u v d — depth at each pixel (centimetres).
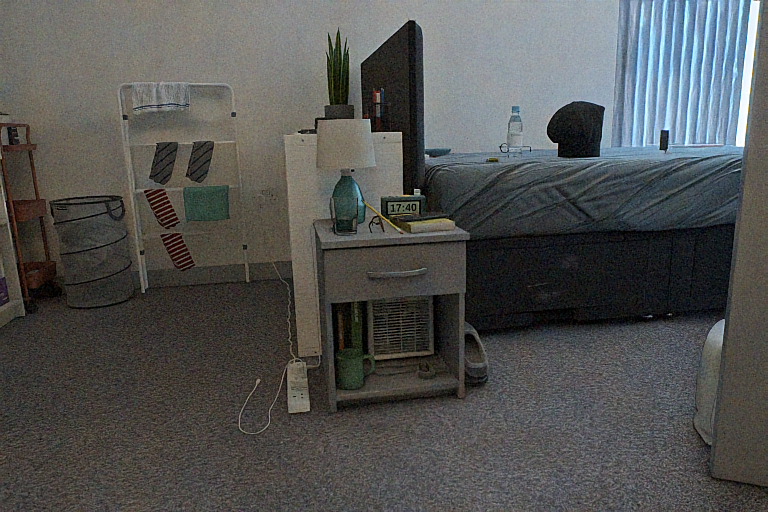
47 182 277.7
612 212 201.6
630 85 330.3
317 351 198.4
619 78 328.2
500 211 196.1
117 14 268.1
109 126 277.6
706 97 340.6
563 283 209.7
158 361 198.6
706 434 140.6
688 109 341.2
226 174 292.6
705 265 219.6
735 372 117.7
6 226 243.3
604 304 214.9
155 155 267.5
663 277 217.2
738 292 114.3
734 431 120.2
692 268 219.1
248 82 285.3
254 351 205.3
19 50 263.7
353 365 158.0
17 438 149.7
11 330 235.4
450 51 300.7
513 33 305.0
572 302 212.1
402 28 188.2
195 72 279.7
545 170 198.3
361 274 149.0
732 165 210.8
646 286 216.7
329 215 189.1
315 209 187.8
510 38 305.2
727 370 118.2
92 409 164.6
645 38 325.9
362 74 285.2
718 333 140.5
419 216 160.0
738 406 118.9
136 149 282.1
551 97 316.4
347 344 183.2
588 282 211.6
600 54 316.5
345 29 288.6
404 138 196.6
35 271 278.0
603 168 201.9
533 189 196.5
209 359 199.1
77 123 274.7
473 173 193.6
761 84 105.5
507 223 197.7
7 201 271.4
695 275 219.7
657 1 322.8
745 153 110.2
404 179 201.2
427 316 177.8
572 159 212.5
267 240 303.7
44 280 266.4
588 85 319.0
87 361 200.3
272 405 162.4
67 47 267.1
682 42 329.9
